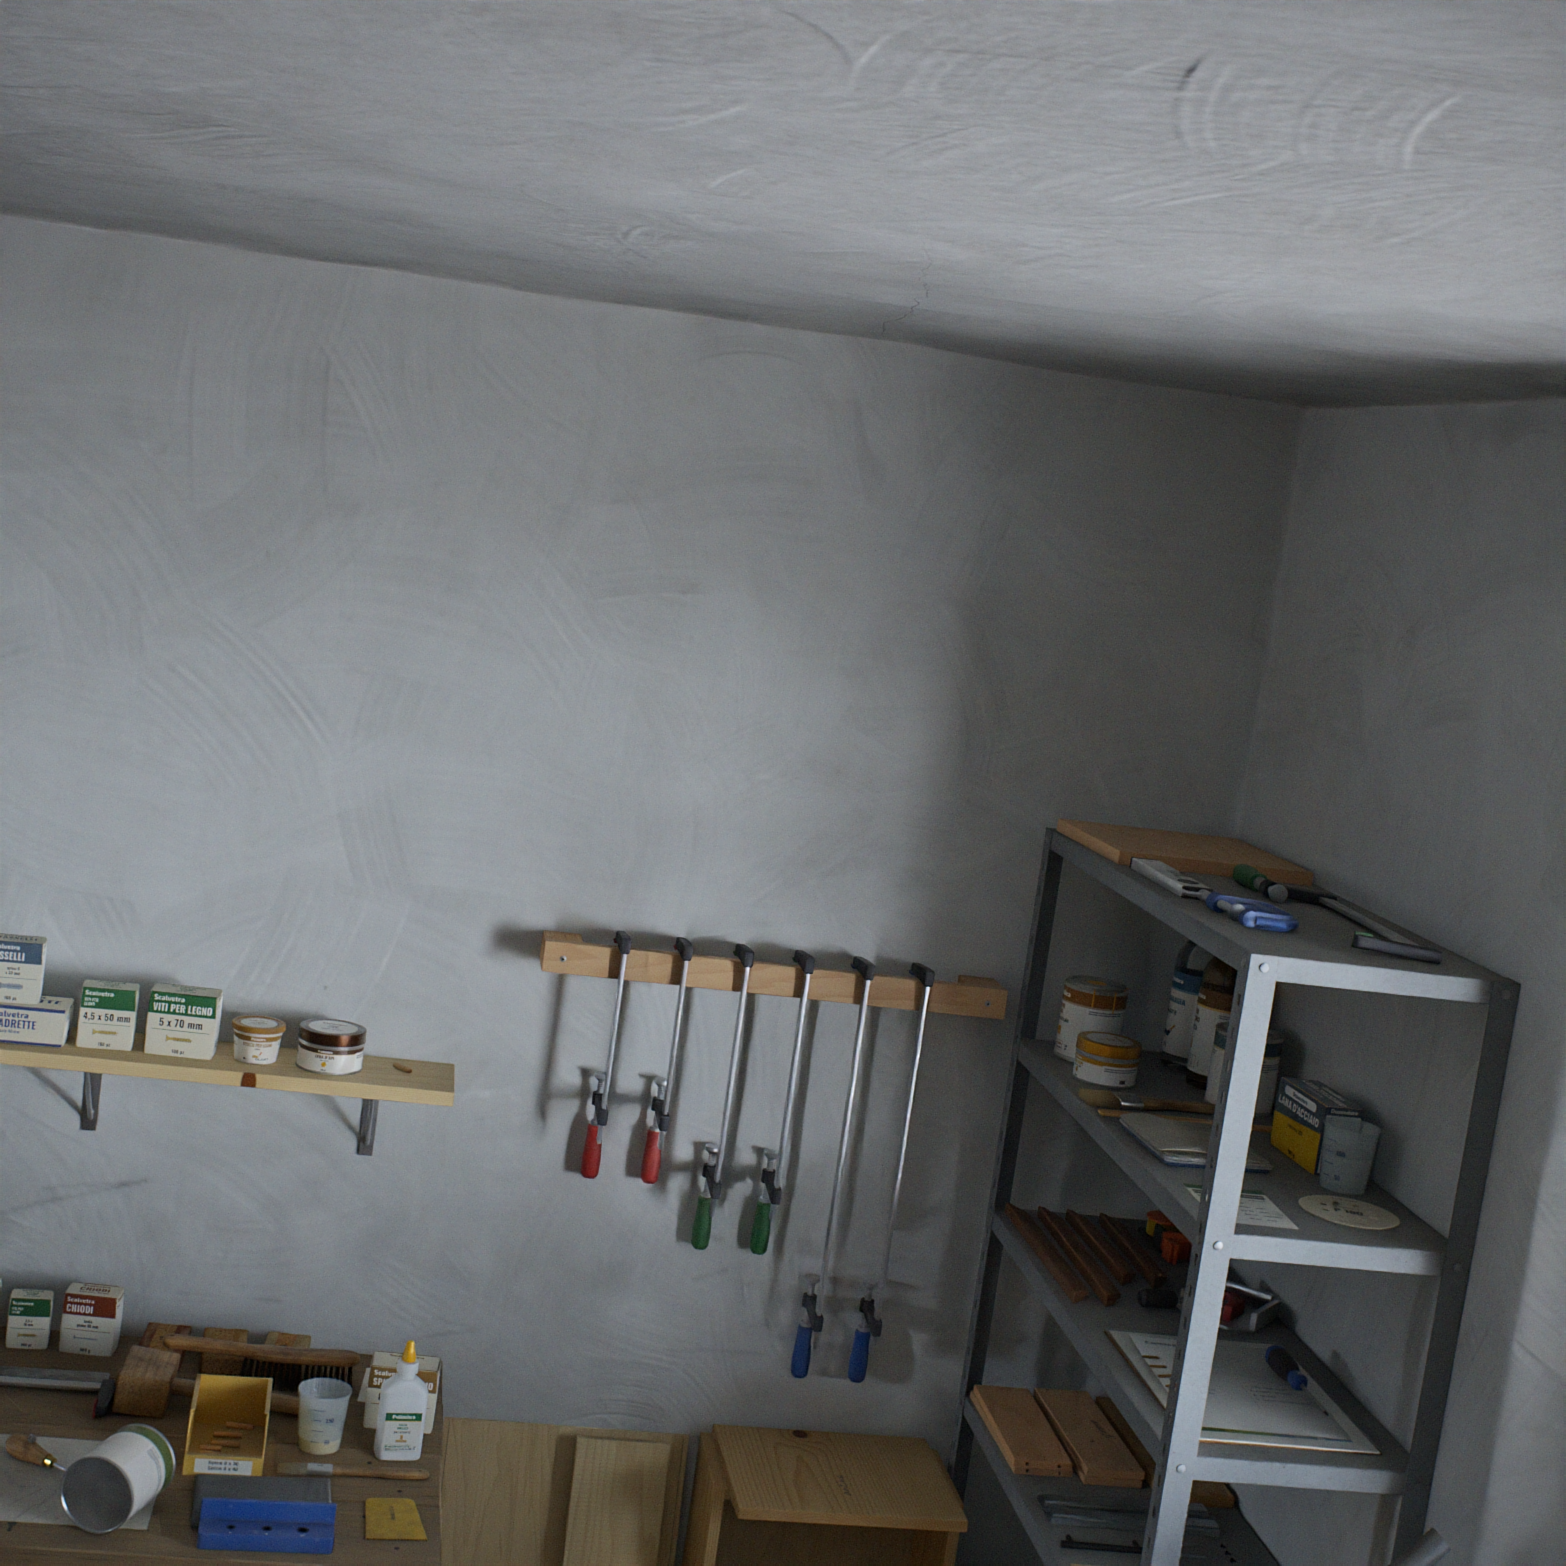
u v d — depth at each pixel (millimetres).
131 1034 3368
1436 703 3030
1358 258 1779
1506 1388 2643
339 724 3467
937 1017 3660
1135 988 3701
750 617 3536
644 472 3479
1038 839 3644
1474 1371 2713
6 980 3328
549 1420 3655
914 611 3568
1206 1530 3250
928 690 3587
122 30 1524
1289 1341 3196
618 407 3463
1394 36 1104
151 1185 3513
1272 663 3647
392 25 1417
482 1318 3618
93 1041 3358
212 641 3421
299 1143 3539
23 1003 3339
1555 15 1025
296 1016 3513
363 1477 3133
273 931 3493
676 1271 3655
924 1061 3666
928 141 1570
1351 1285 3076
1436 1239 2801
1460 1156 2813
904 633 3570
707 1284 3663
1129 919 3683
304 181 2245
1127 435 3577
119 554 3384
